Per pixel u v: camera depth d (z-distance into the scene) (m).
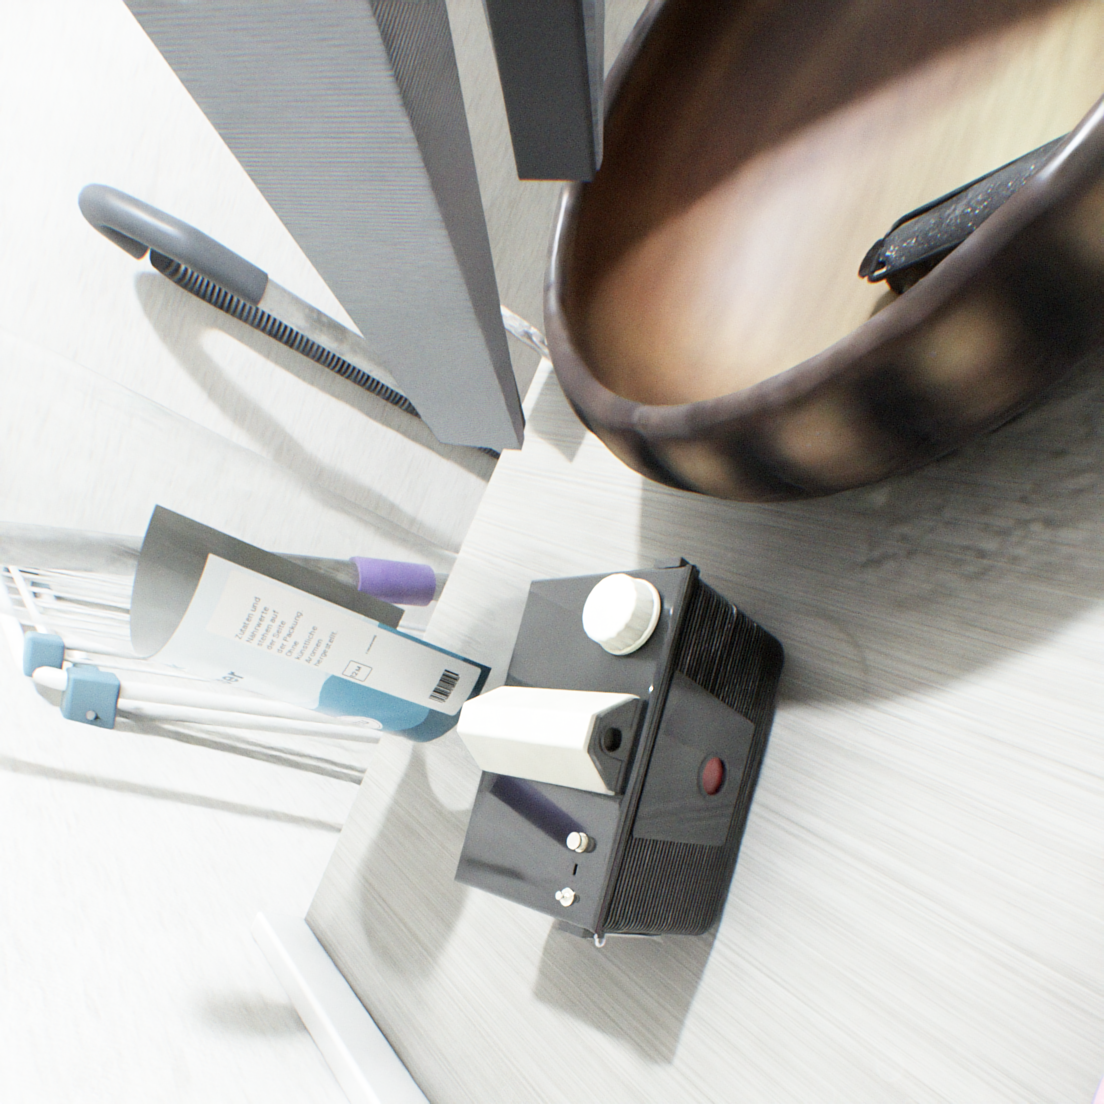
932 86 0.256
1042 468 0.228
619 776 0.239
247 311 1.123
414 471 1.382
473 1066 0.357
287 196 0.061
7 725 0.612
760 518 0.296
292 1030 0.406
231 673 0.300
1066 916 0.205
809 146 0.281
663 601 0.243
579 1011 0.317
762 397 0.199
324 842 0.672
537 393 0.412
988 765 0.225
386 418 1.320
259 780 0.749
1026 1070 0.205
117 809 0.558
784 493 0.231
